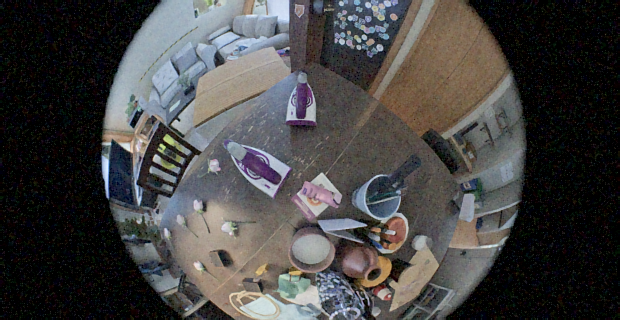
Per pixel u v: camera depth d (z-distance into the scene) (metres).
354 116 0.560
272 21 1.210
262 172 0.315
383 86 1.476
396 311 0.196
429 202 0.439
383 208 0.336
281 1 1.156
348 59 1.519
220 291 0.221
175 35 0.706
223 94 0.717
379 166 0.486
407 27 0.674
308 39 0.530
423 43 0.692
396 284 0.289
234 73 0.799
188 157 0.597
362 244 0.301
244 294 0.238
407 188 0.459
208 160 0.435
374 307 0.234
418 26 0.583
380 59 1.215
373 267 0.200
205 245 0.307
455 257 0.652
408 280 0.218
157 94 1.033
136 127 0.746
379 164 0.489
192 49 1.255
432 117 1.198
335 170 0.468
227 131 0.488
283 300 0.261
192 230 0.317
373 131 0.541
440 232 0.377
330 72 0.661
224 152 0.455
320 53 0.694
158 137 0.348
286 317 0.212
